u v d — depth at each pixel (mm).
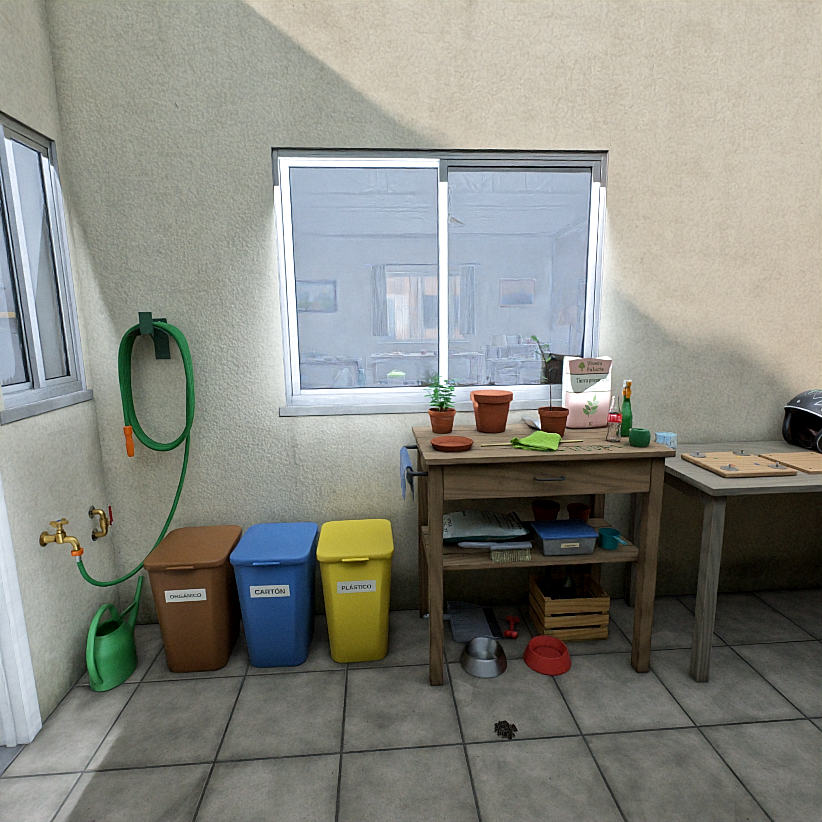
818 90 2168
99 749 1673
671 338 2312
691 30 2089
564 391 2198
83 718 1805
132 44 1949
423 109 2065
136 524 2278
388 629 2298
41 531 1804
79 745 1690
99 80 1962
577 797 1483
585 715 1787
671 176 2185
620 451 1811
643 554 1919
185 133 2017
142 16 1935
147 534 2290
